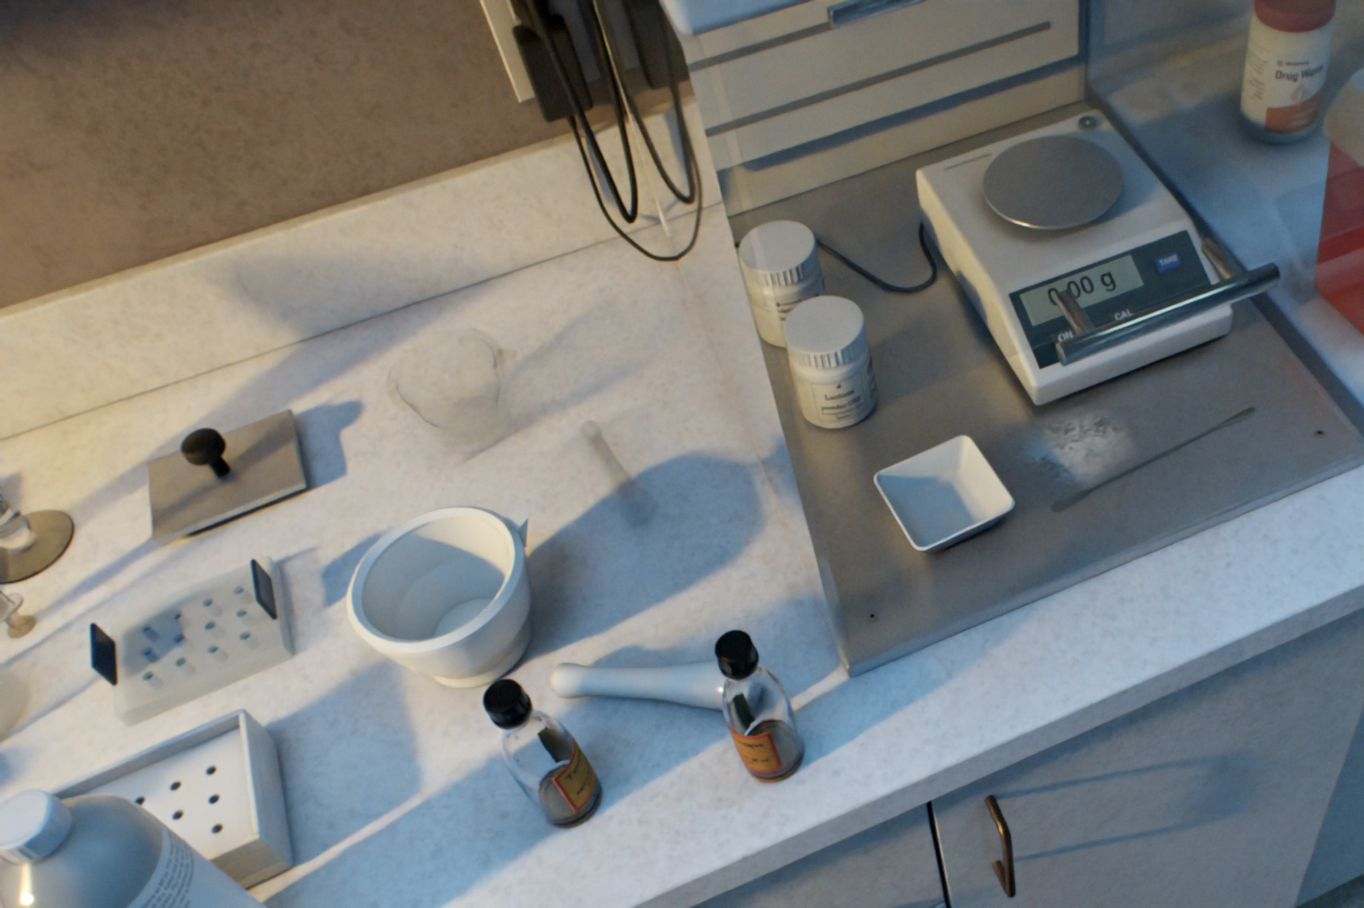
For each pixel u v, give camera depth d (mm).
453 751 759
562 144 967
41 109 818
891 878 854
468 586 805
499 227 992
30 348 907
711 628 800
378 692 788
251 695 793
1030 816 876
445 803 738
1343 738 1022
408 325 995
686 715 763
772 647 789
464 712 775
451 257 993
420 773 751
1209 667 782
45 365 920
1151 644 771
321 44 860
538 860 712
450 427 924
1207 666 780
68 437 944
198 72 841
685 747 750
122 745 777
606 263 1025
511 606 741
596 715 767
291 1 834
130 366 947
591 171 986
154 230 901
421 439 919
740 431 902
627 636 801
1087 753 843
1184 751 908
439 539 785
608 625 807
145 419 951
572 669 761
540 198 989
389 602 769
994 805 822
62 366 926
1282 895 1259
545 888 702
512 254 1013
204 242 921
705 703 745
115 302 909
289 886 713
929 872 872
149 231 900
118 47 811
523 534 770
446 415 932
